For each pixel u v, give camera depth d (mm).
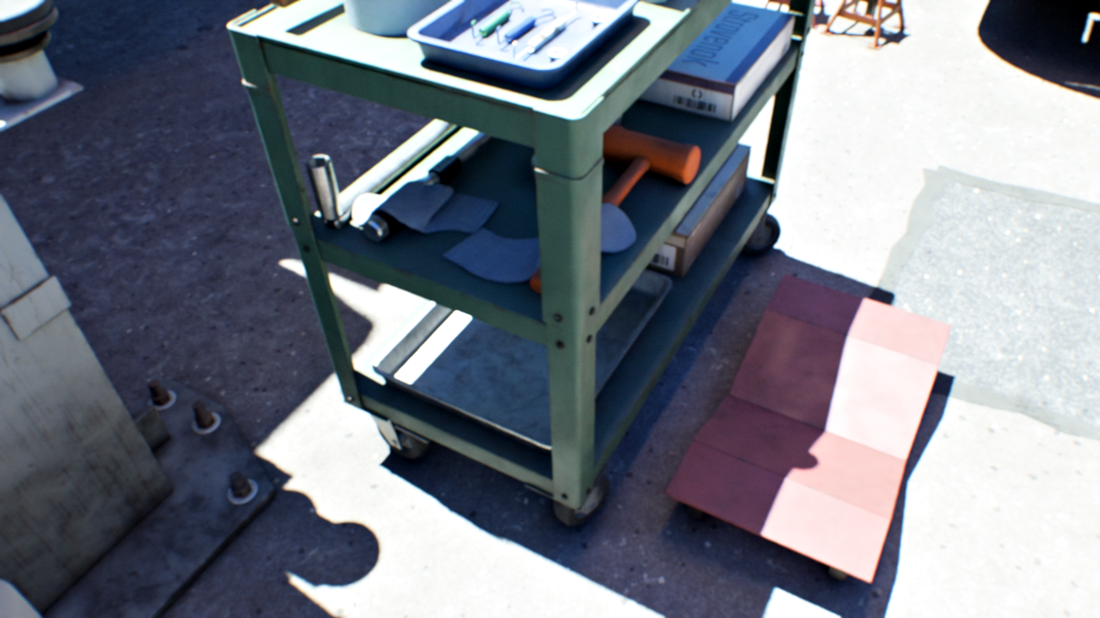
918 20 2595
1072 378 1497
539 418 1231
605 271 1010
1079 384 1486
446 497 1337
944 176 1968
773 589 1210
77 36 2630
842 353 1421
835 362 1416
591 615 1186
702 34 1337
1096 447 1384
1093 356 1535
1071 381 1491
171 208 1936
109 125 2220
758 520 1170
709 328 1609
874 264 1739
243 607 1205
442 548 1269
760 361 1443
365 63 827
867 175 1979
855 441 1346
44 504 1125
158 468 1289
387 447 1413
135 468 1247
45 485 1117
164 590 1208
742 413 1374
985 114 2173
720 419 1345
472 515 1311
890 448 1331
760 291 1684
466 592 1216
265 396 1503
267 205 1937
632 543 1269
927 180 1957
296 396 1502
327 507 1327
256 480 1347
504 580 1228
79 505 1178
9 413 1036
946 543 1259
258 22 911
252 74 917
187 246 1830
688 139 1227
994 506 1305
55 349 1063
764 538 1271
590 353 978
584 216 816
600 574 1233
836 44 2485
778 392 1410
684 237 1401
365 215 1096
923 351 1404
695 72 1243
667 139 1228
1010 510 1299
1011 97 2235
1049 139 2079
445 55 808
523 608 1196
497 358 1323
